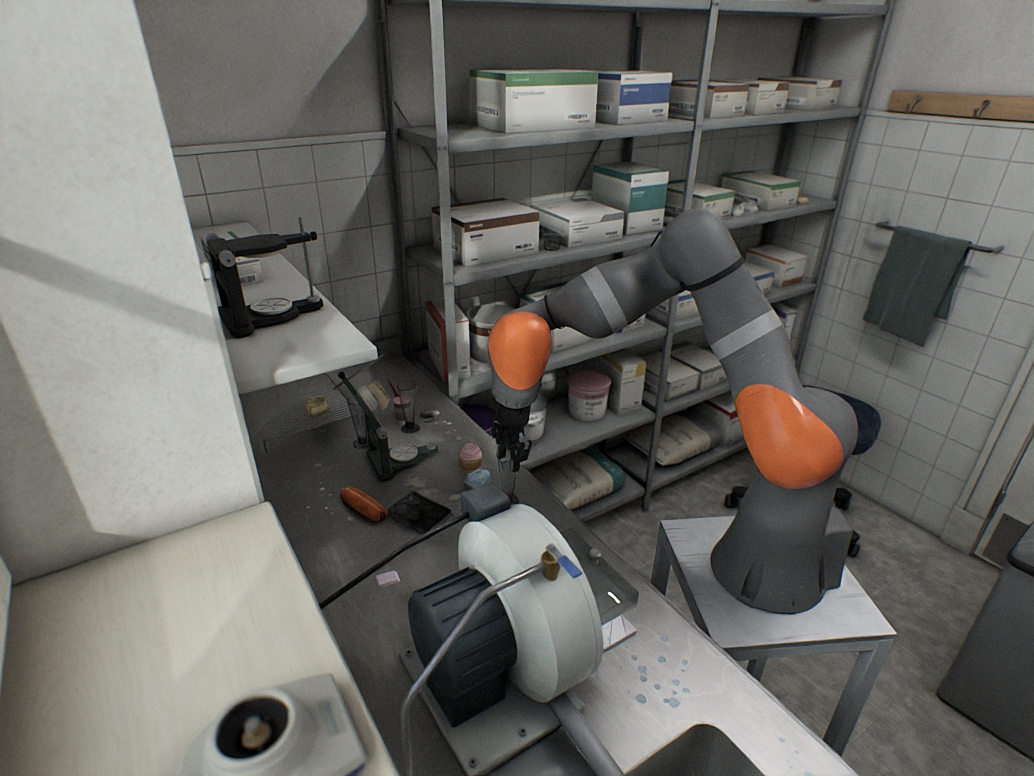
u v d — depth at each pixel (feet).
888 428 9.092
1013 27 6.804
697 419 10.061
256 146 5.486
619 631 3.384
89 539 2.740
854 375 9.325
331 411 6.089
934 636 7.398
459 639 2.902
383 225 6.449
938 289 7.754
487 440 5.673
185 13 4.866
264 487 5.057
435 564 4.338
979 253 7.555
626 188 6.901
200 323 2.616
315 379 6.333
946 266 7.611
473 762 3.055
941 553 8.594
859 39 8.083
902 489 9.155
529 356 4.066
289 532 4.601
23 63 1.998
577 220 6.579
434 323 6.571
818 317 9.576
